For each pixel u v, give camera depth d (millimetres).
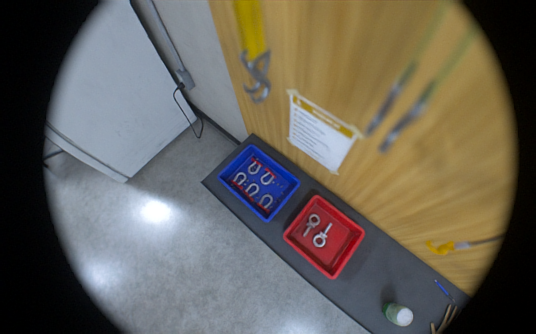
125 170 1293
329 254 791
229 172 923
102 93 914
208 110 1374
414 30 261
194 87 1212
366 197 718
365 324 678
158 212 1296
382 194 631
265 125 867
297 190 912
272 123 805
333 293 732
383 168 536
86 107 882
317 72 452
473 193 377
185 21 698
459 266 598
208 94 1126
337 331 991
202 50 780
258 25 360
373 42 317
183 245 1205
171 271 1139
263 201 890
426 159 412
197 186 1371
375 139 480
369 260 778
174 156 1475
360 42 332
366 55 343
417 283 730
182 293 1087
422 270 750
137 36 894
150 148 1368
